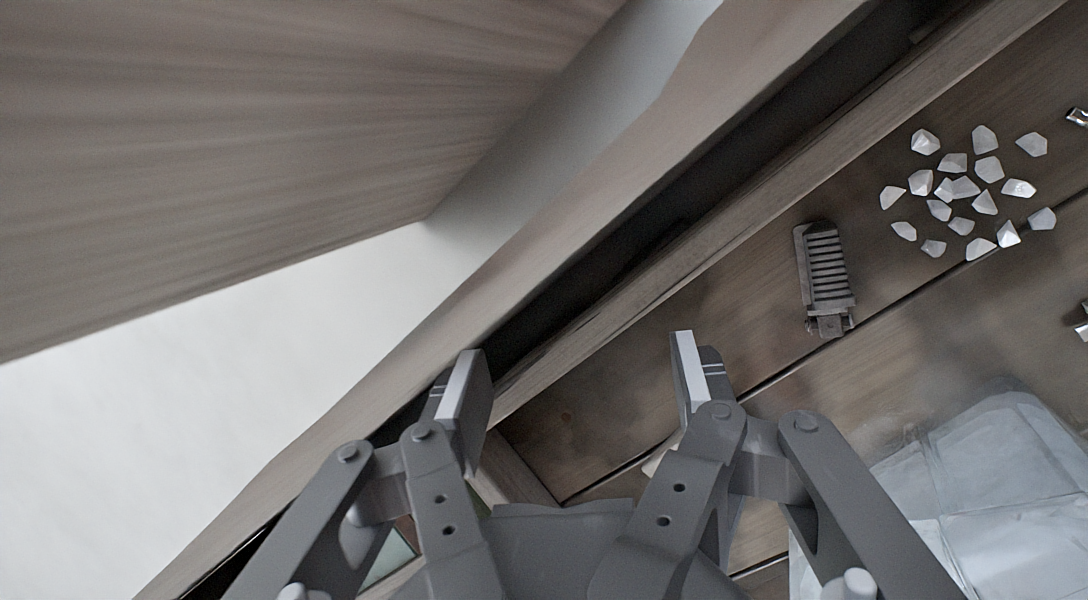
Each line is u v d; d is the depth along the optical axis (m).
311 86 0.068
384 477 0.146
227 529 0.314
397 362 0.206
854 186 0.500
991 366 0.494
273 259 0.104
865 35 1.099
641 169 0.245
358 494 0.141
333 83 0.071
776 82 0.543
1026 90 0.439
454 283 0.158
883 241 0.502
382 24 0.068
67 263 0.063
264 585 0.116
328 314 0.178
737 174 1.251
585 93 0.131
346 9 0.061
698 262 0.478
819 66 1.141
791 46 0.269
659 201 1.331
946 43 0.379
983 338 0.491
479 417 0.178
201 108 0.058
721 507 0.122
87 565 0.279
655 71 0.125
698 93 0.157
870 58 1.106
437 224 0.155
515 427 0.703
